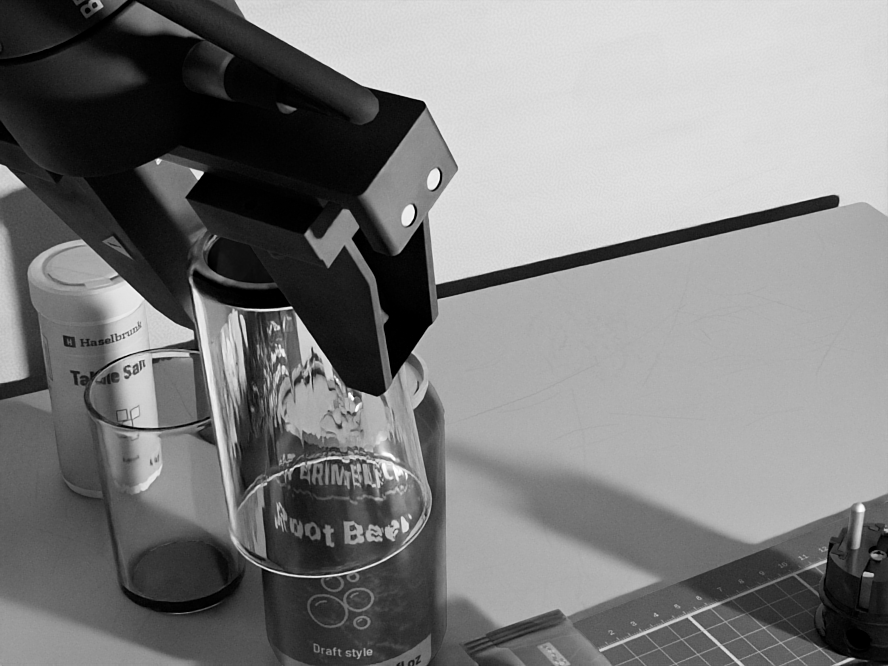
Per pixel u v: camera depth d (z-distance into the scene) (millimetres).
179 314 499
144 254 476
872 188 1042
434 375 867
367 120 371
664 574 740
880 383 857
